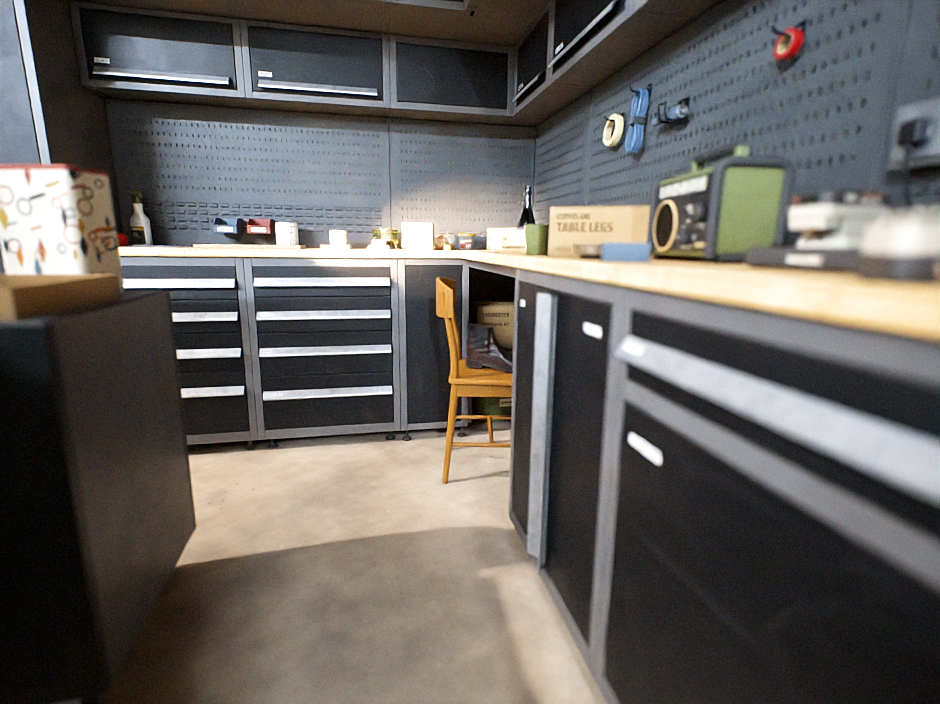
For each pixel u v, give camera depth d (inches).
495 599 55.16
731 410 25.22
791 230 45.64
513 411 63.44
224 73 90.28
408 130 105.79
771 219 38.21
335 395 92.57
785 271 28.05
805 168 44.03
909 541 17.09
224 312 86.39
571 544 46.27
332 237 99.80
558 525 49.37
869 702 18.74
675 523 30.22
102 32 85.43
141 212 95.11
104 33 85.51
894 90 36.69
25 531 34.03
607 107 78.80
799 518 21.45
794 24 44.76
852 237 28.47
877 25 37.70
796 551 21.66
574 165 91.70
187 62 88.79
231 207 101.81
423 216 110.09
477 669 46.13
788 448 21.88
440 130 107.13
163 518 49.54
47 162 76.96
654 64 65.96
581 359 42.74
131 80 87.64
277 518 70.76
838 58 40.78
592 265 38.93
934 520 16.35
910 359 16.85
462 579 58.36
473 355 83.88
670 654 31.23
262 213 103.24
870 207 28.29
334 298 90.02
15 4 72.36
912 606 17.12
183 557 61.92
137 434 44.41
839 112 44.13
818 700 20.88
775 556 22.80
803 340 20.90
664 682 32.01
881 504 18.00
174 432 53.29
